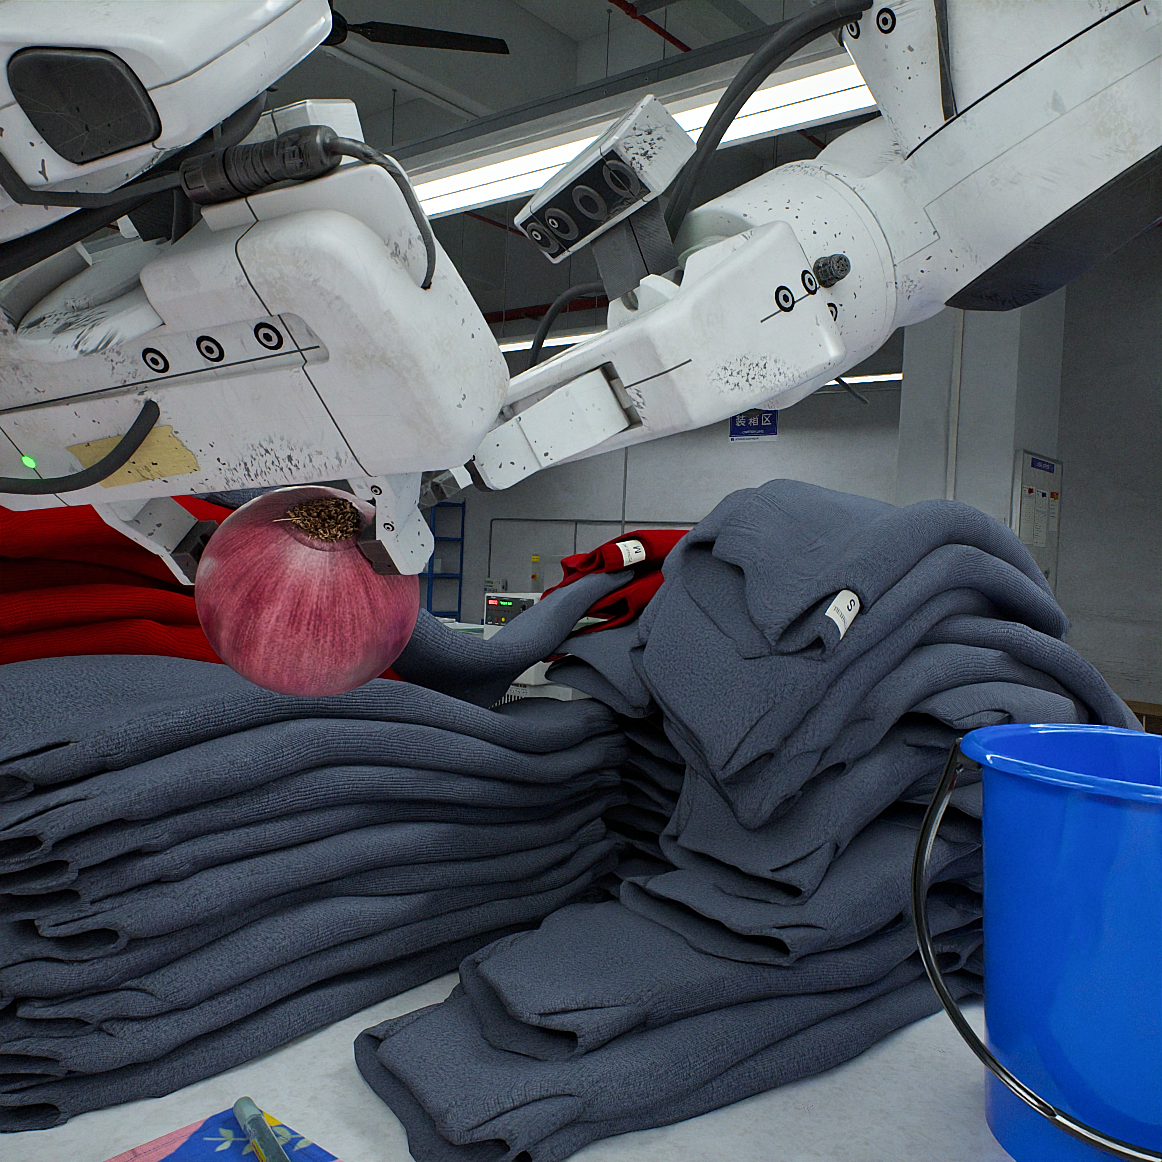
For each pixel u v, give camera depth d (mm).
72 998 708
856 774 927
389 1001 898
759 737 899
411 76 6358
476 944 984
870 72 388
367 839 863
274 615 335
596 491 10571
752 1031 764
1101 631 7612
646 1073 699
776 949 833
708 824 986
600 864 1126
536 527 11077
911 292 427
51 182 241
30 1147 664
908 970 923
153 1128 691
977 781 1018
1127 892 626
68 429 328
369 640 348
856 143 440
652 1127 715
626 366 325
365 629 346
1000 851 709
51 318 297
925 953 725
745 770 924
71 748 732
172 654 882
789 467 9210
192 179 264
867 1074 807
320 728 810
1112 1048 636
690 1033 746
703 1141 704
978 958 965
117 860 733
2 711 750
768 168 9368
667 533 1306
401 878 907
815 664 898
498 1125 640
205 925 756
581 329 7003
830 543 1002
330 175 255
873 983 884
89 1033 705
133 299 284
